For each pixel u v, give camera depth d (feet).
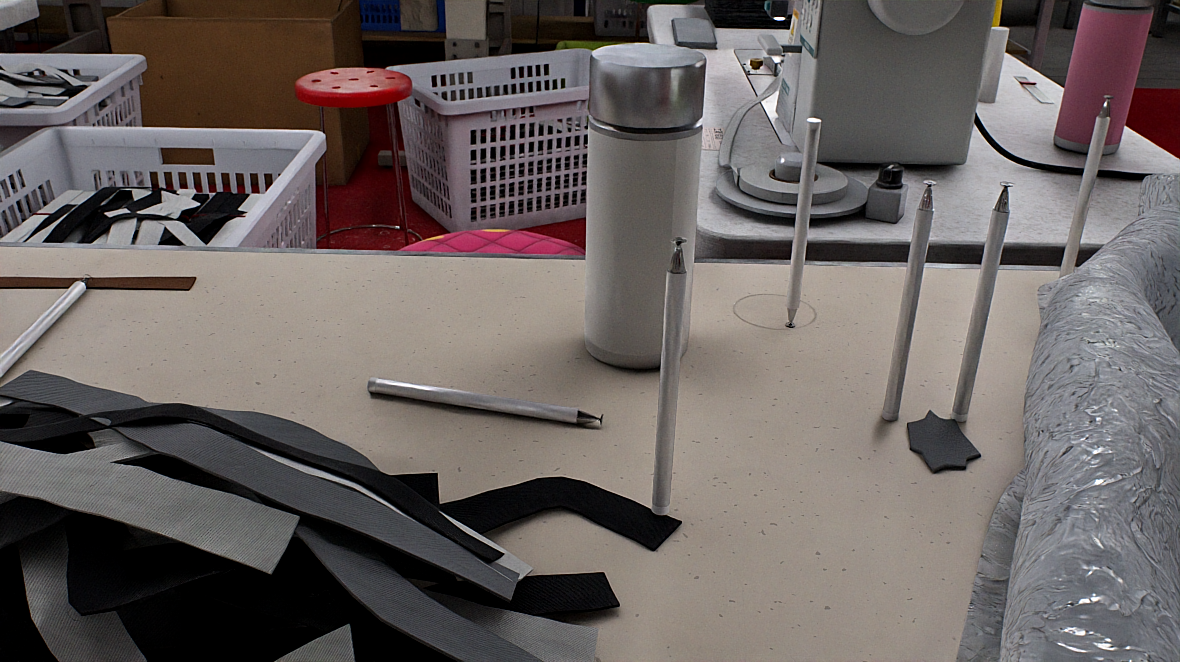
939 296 2.530
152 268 2.597
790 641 1.468
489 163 9.357
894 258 2.971
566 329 2.334
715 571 1.600
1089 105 3.659
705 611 1.520
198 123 10.532
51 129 6.790
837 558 1.633
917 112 3.431
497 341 2.275
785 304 2.473
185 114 10.487
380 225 9.803
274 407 2.011
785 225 3.039
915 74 3.376
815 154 2.180
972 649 1.458
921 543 1.671
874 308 2.462
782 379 2.146
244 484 1.432
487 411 2.011
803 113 3.544
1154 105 14.546
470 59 10.385
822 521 1.718
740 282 2.584
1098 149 2.429
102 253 2.677
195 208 6.454
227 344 2.240
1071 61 3.700
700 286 2.558
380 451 1.880
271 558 1.362
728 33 5.651
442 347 2.246
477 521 1.668
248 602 1.355
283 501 1.419
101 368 2.136
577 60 10.929
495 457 1.870
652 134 1.939
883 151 3.492
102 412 1.705
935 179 3.448
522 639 1.414
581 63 10.943
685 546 1.653
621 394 2.079
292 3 11.567
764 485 1.807
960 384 1.976
